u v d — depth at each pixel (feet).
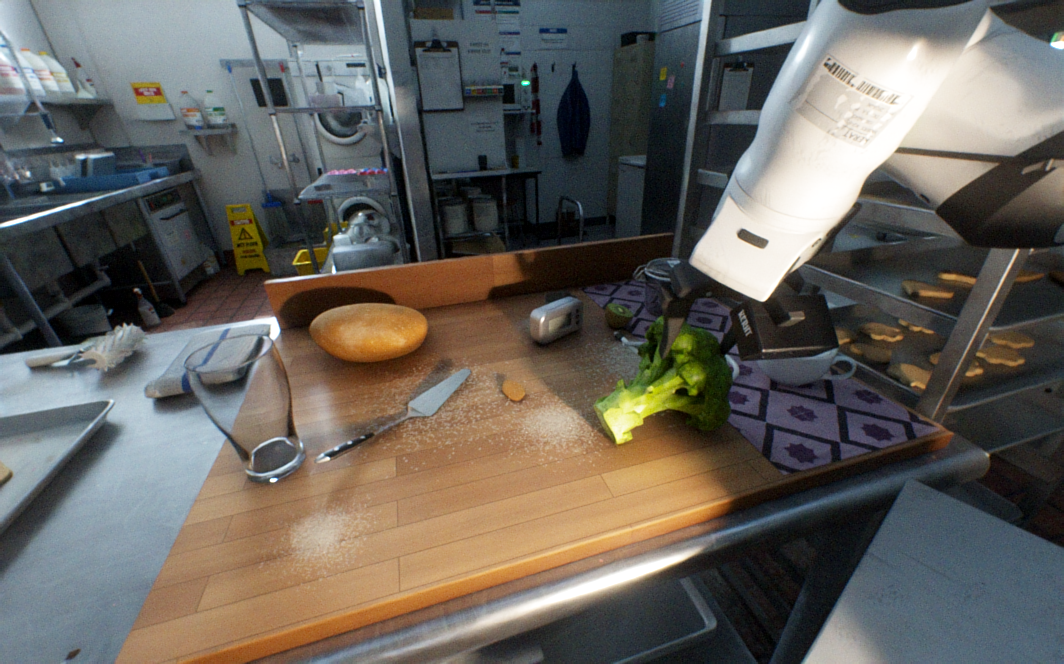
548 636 1.455
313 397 2.153
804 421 1.858
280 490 1.621
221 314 10.793
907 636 1.029
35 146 10.062
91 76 11.521
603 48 14.791
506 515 1.485
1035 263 2.691
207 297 11.876
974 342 1.810
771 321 1.111
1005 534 1.257
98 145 12.084
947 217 0.940
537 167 15.930
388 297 2.969
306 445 1.839
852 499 1.612
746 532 1.501
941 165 0.898
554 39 14.221
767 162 0.992
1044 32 2.471
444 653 1.258
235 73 12.331
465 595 1.327
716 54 2.998
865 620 1.064
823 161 0.900
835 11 0.782
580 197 16.917
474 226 9.529
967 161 0.854
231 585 1.295
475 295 3.147
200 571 1.339
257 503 1.569
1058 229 0.805
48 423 2.144
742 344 1.166
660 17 10.100
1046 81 0.780
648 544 1.459
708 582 4.331
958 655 0.990
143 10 11.255
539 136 15.106
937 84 0.791
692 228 3.560
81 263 8.117
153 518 1.627
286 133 13.297
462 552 1.366
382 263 7.411
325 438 1.875
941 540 1.247
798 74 0.859
